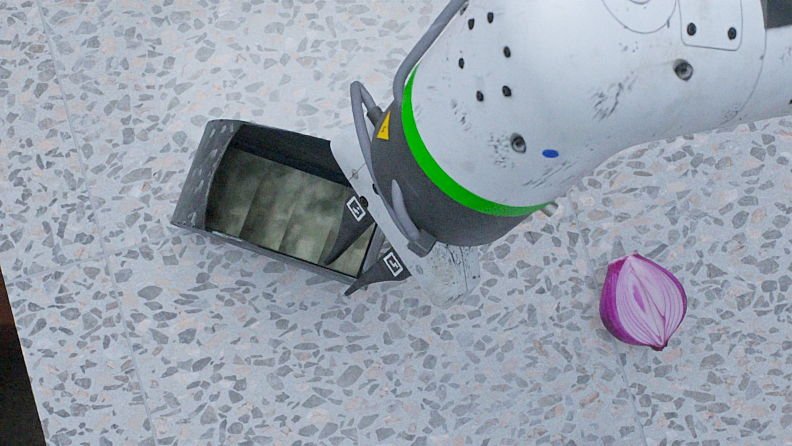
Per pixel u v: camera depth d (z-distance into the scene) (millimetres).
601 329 1003
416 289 1006
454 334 1002
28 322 1002
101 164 1016
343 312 1004
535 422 995
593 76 502
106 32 1028
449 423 995
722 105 552
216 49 1027
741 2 534
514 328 1003
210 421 994
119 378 997
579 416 996
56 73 1024
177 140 1019
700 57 525
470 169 577
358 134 676
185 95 1023
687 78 525
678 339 1003
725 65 535
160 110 1021
